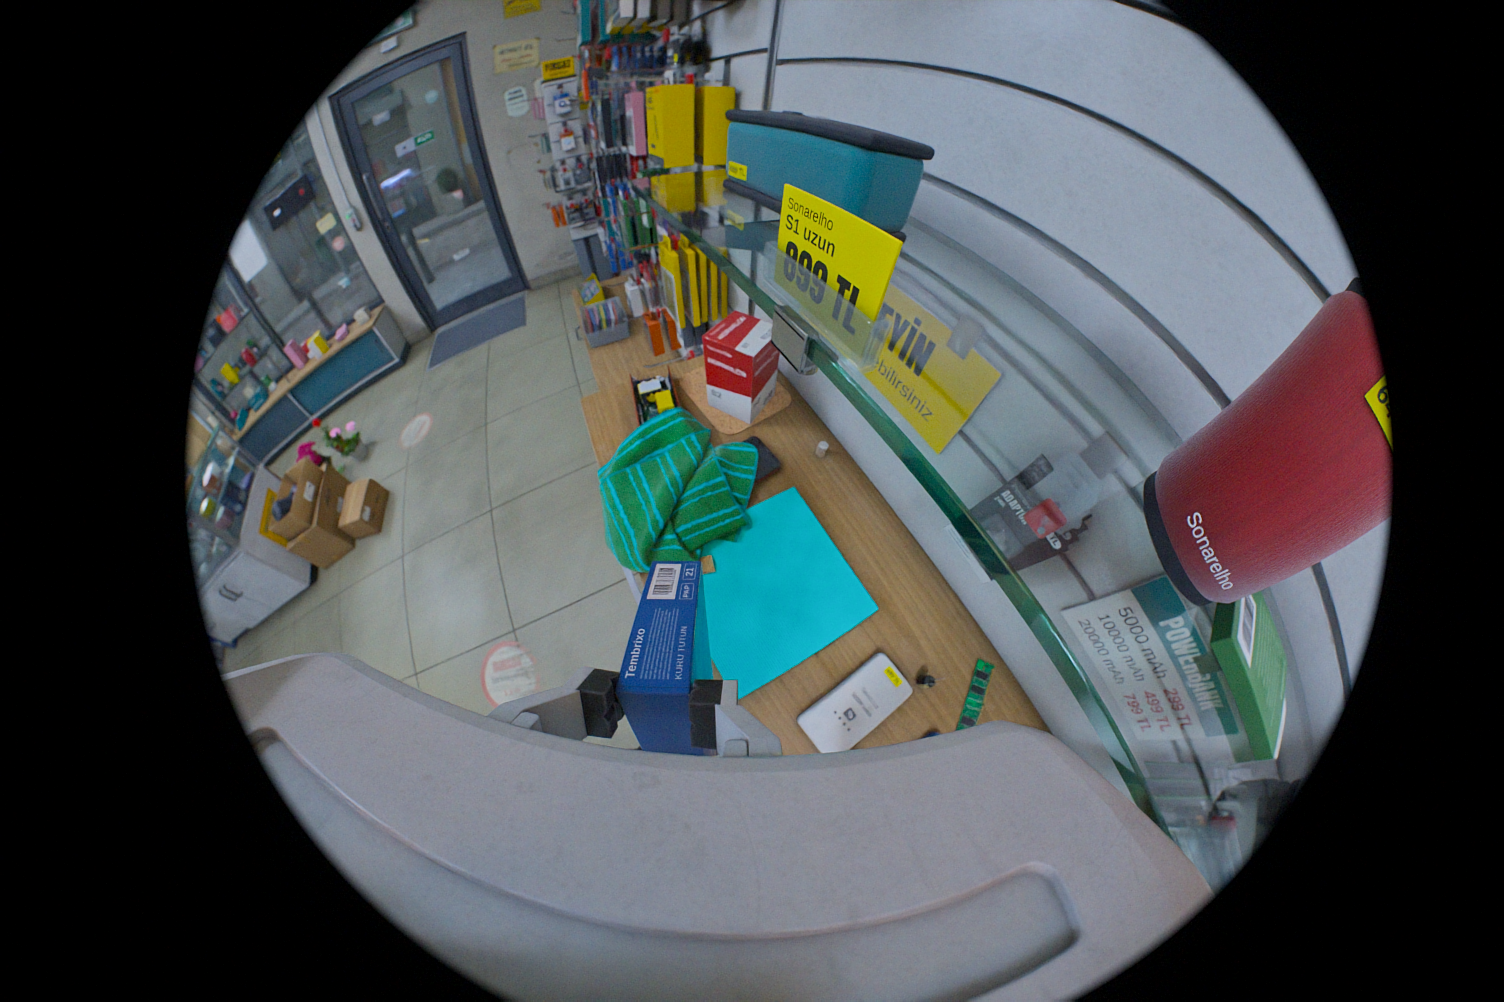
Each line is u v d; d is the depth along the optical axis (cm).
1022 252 19.6
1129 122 7.9
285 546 59.9
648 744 10.0
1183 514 7.8
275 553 51.7
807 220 10.3
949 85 15.3
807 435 56.0
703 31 28.9
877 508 50.2
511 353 179.2
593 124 81.4
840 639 39.6
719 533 43.1
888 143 12.7
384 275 124.6
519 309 205.7
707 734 8.3
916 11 11.7
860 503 50.3
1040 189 15.8
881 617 41.6
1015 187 17.2
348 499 93.4
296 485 65.3
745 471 49.4
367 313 123.2
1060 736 31.5
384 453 127.3
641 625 11.6
